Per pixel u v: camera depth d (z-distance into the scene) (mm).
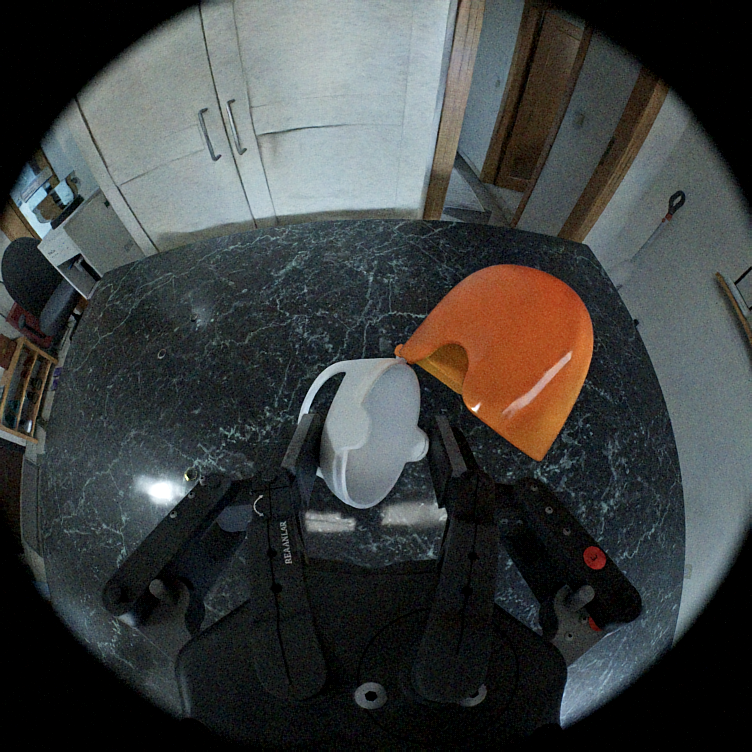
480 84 1645
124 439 329
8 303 653
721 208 303
